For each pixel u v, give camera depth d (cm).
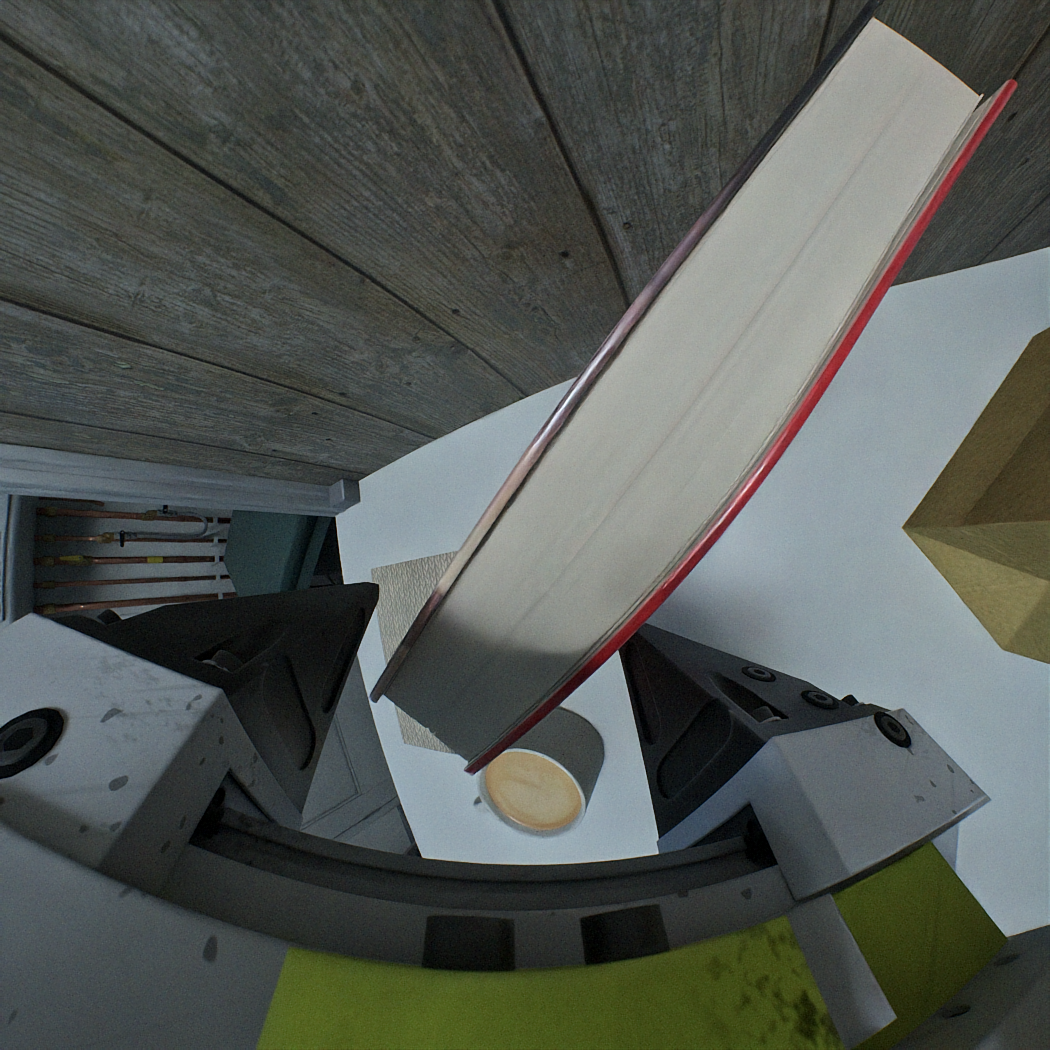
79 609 51.3
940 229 10.0
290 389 19.7
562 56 5.5
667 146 8.6
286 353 16.4
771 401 5.2
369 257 12.3
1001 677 12.1
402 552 36.0
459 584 7.6
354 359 19.2
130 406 13.9
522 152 8.8
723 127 7.5
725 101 6.6
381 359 20.1
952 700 13.8
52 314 6.9
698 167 9.4
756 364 5.2
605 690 26.4
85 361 9.6
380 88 5.6
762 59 5.0
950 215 9.0
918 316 14.7
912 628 15.9
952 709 13.7
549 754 20.7
